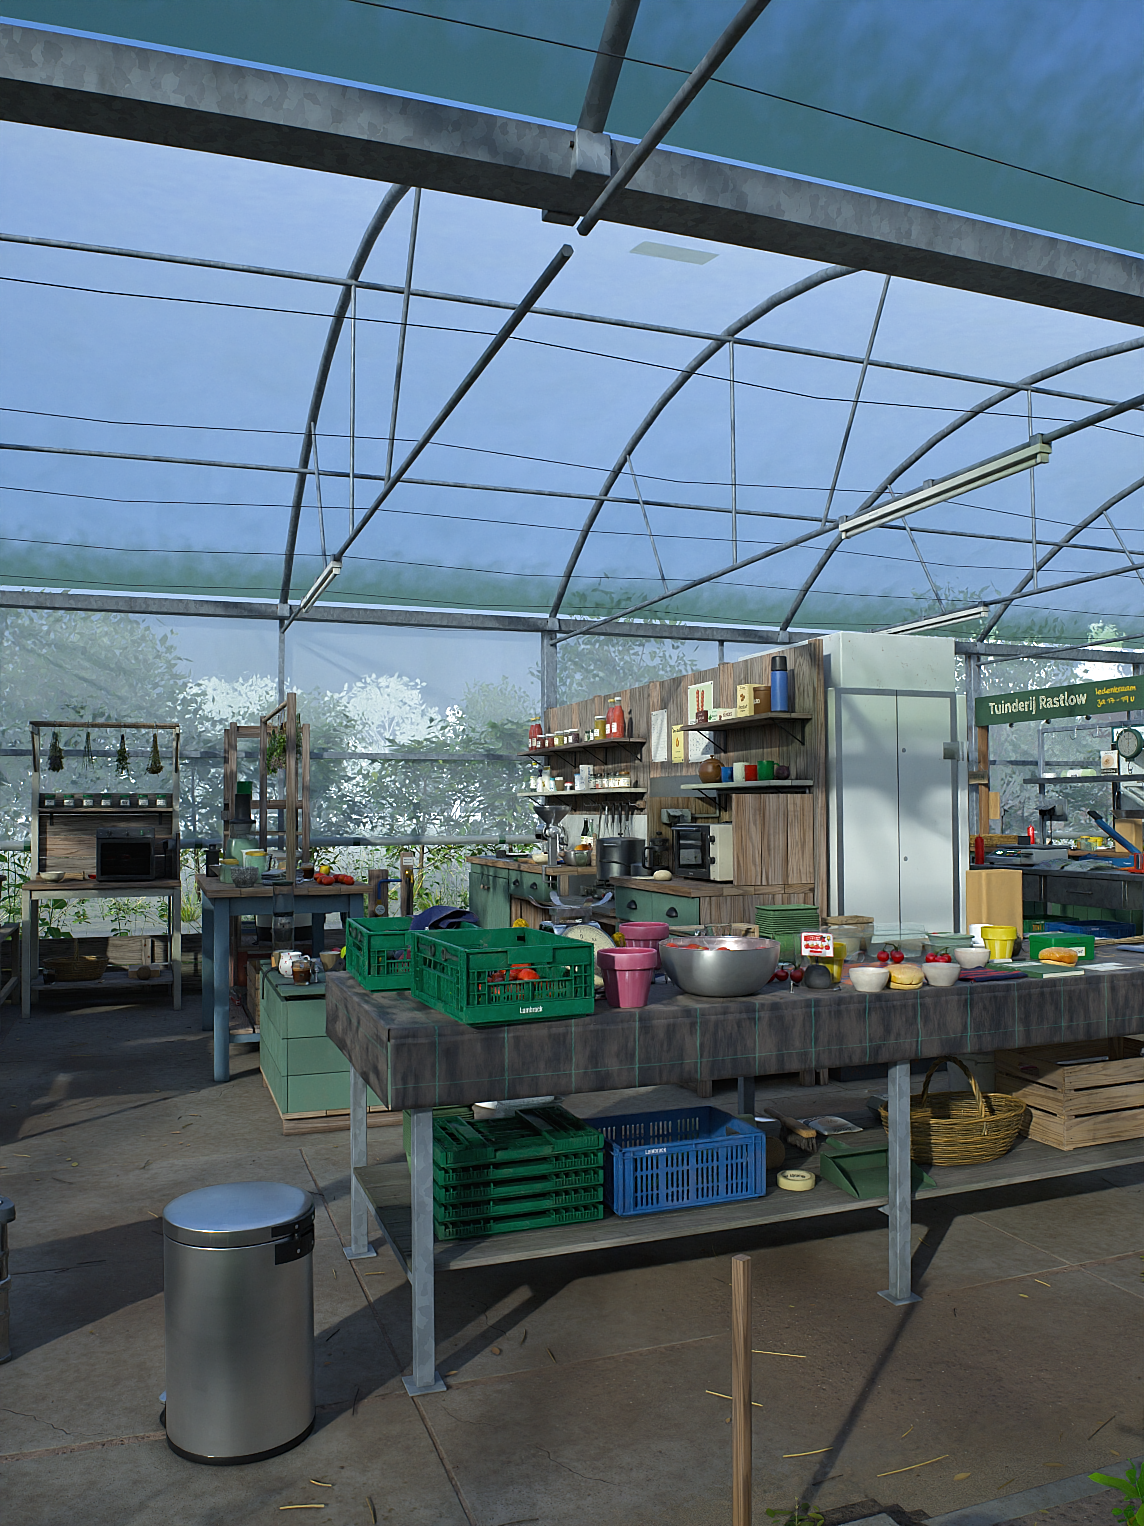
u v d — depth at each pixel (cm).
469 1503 200.8
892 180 272.8
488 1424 227.9
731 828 515.5
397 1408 234.2
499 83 237.2
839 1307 281.0
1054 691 905.4
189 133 226.9
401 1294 291.3
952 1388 239.5
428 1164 244.4
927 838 534.1
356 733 2015.5
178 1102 485.5
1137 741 841.2
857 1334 266.0
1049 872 646.7
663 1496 202.7
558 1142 270.4
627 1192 276.9
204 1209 222.3
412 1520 195.7
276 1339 216.5
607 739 688.8
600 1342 264.1
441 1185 263.0
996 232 282.4
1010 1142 320.2
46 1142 424.4
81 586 762.3
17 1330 267.7
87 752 769.5
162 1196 365.5
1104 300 305.2
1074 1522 191.5
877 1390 239.5
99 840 704.9
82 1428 224.4
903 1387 240.5
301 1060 436.5
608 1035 256.2
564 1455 216.4
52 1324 271.4
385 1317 277.7
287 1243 218.2
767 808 506.9
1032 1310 276.6
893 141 264.6
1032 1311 276.4
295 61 225.3
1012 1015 295.2
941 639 543.5
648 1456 215.9
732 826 502.7
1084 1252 312.9
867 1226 336.8
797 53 244.4
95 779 1360.0
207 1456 211.8
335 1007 306.0
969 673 1021.2
